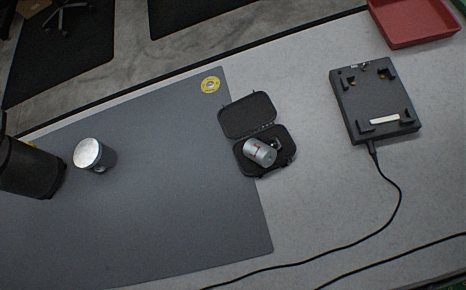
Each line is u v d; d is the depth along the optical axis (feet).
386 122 1.157
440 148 1.113
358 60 1.385
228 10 5.401
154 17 5.969
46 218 1.541
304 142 1.298
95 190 1.516
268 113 1.358
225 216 1.259
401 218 1.059
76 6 6.603
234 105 1.411
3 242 1.570
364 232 1.081
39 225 1.536
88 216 1.463
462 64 1.218
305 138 1.304
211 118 1.487
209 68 1.635
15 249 1.521
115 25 6.294
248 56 1.589
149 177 1.451
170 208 1.349
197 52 5.195
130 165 1.514
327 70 1.412
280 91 1.441
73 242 1.427
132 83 5.358
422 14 1.369
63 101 5.770
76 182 1.577
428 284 0.907
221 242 1.218
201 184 1.353
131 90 1.746
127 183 1.475
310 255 1.105
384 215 1.083
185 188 1.369
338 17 1.525
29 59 6.899
